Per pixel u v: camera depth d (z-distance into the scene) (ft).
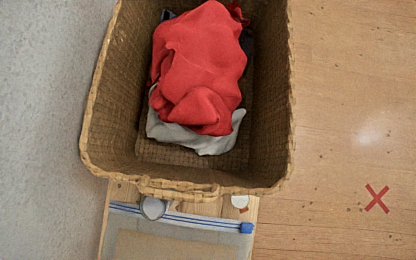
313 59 3.300
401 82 3.242
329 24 3.462
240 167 1.496
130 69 1.325
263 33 1.484
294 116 0.936
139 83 1.496
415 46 3.401
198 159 1.506
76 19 1.172
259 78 1.466
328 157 2.964
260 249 2.691
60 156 1.221
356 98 3.167
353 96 3.172
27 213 0.978
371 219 2.766
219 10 1.125
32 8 0.855
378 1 3.607
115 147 1.221
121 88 1.227
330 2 3.573
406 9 3.576
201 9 1.104
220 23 1.135
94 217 1.746
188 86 1.107
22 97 0.881
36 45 0.914
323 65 3.280
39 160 1.037
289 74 0.995
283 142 0.998
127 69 1.286
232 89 1.120
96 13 1.370
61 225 1.270
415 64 3.322
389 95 3.187
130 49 1.292
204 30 1.119
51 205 1.161
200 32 1.114
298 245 2.698
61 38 1.077
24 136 0.920
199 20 1.112
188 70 1.068
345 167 2.932
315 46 3.354
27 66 0.883
